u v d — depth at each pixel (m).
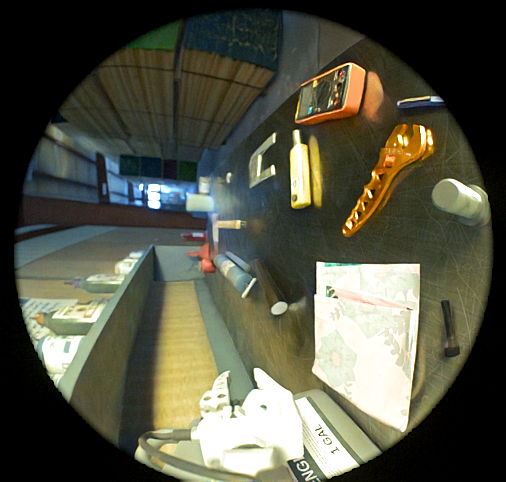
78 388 0.249
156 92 2.669
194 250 1.476
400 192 0.202
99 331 0.375
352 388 0.244
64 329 0.461
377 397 0.208
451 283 0.155
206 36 1.808
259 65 2.059
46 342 0.343
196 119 3.595
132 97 2.775
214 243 1.211
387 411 0.191
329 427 0.229
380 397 0.205
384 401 0.199
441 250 0.164
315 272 0.335
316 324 0.325
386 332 0.207
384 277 0.216
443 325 0.159
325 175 0.314
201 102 2.966
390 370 0.198
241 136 3.703
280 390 0.156
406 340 0.179
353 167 0.262
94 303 0.729
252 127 3.157
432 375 0.161
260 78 2.307
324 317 0.303
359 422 0.233
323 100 0.272
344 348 0.263
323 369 0.298
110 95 2.667
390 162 0.203
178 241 3.491
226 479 0.064
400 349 0.188
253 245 0.604
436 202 0.117
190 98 2.848
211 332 0.850
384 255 0.220
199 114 3.384
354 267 0.258
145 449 0.087
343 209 0.280
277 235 0.462
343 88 0.235
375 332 0.220
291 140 0.409
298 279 0.381
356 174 0.257
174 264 1.445
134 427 0.443
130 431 0.428
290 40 2.022
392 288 0.206
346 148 0.272
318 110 0.283
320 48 1.558
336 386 0.266
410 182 0.191
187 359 0.734
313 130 0.341
